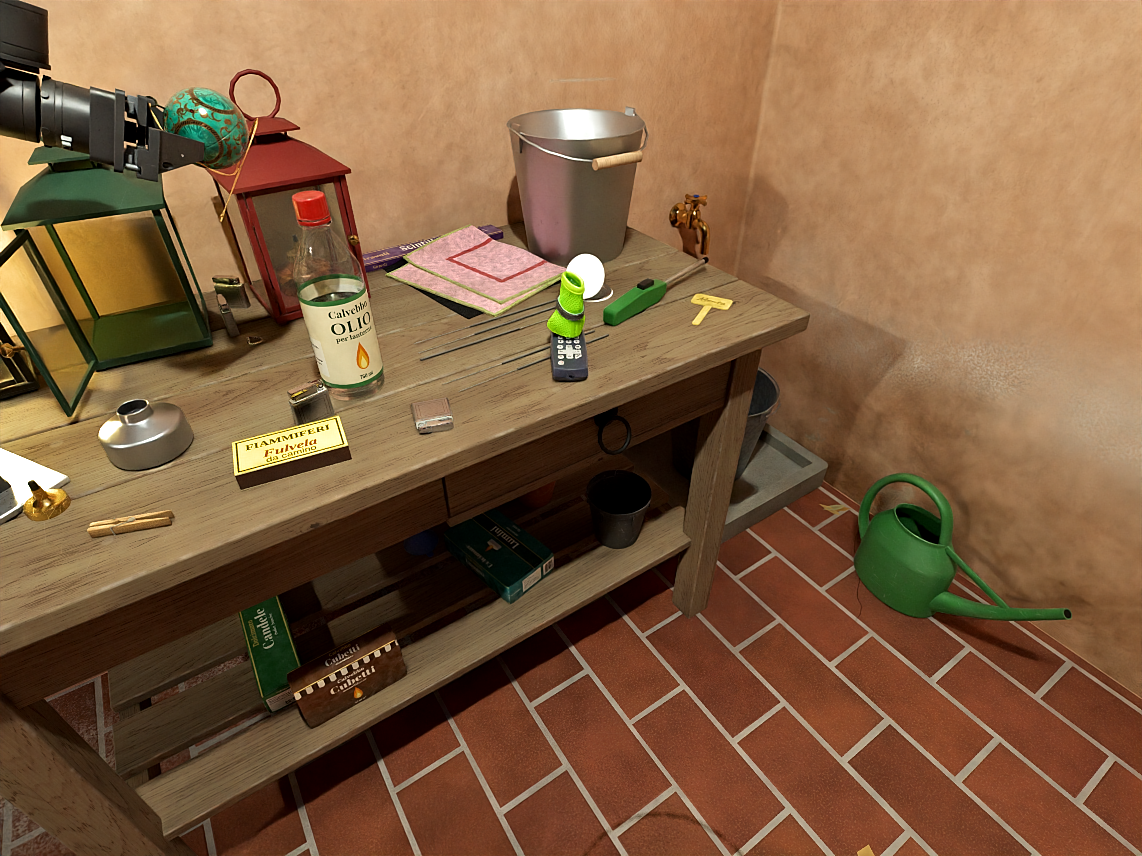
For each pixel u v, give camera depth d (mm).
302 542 715
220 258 1038
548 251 1116
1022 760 1175
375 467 689
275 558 705
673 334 925
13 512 626
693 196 1486
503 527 1252
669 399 966
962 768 1163
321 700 956
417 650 1090
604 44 1224
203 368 852
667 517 1345
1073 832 1078
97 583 563
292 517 632
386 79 1041
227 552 610
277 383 822
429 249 1138
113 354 850
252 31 911
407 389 816
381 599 1176
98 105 551
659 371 846
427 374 839
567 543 1286
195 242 1006
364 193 1114
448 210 1219
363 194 1114
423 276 1078
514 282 1049
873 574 1455
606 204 1055
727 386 1040
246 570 692
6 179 844
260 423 753
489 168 1222
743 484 1726
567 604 1167
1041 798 1121
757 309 989
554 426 781
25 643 544
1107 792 1129
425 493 783
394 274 1086
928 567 1341
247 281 1080
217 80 917
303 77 974
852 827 1084
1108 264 1074
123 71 855
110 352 855
